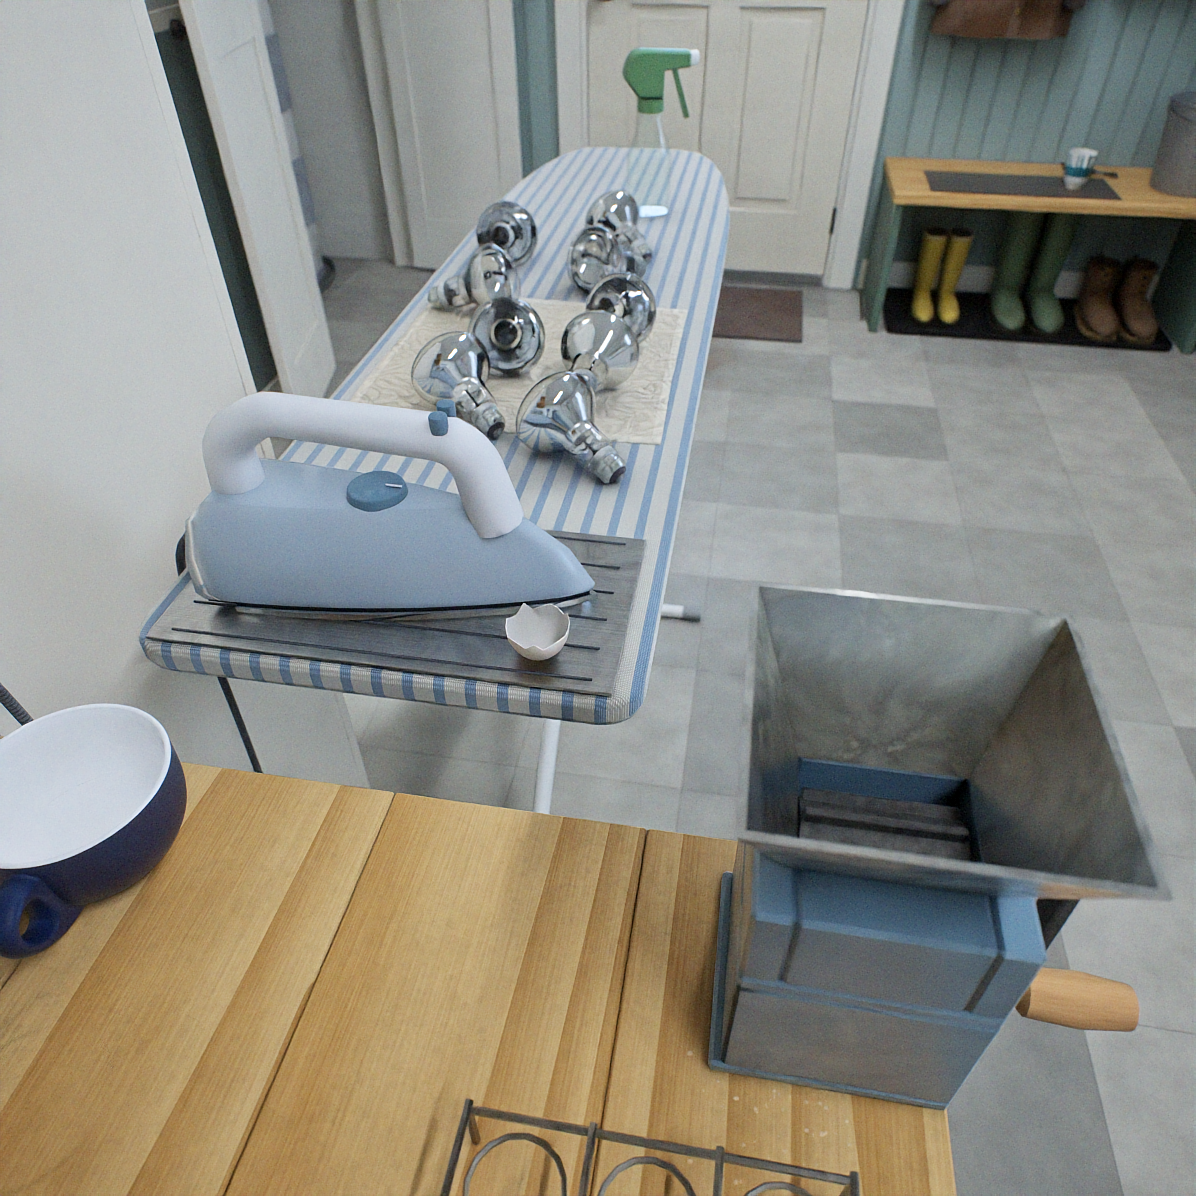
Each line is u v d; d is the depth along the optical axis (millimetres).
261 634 612
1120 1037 1243
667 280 1110
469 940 444
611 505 735
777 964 325
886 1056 359
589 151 1572
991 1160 1128
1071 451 2435
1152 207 2616
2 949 392
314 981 430
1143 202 2629
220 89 1921
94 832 484
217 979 429
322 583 605
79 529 657
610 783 1580
